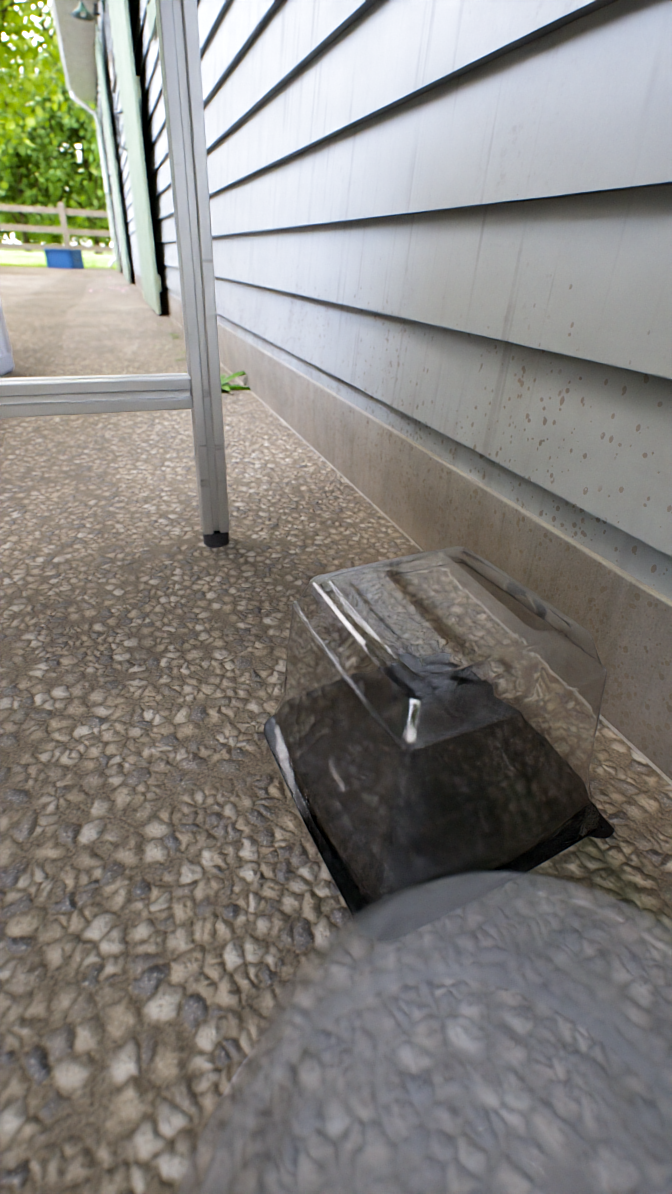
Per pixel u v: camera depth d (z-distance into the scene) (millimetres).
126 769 431
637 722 463
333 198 898
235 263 1616
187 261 598
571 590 515
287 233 1165
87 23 6636
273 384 1398
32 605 624
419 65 624
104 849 373
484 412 605
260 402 1522
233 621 611
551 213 487
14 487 926
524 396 547
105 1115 258
